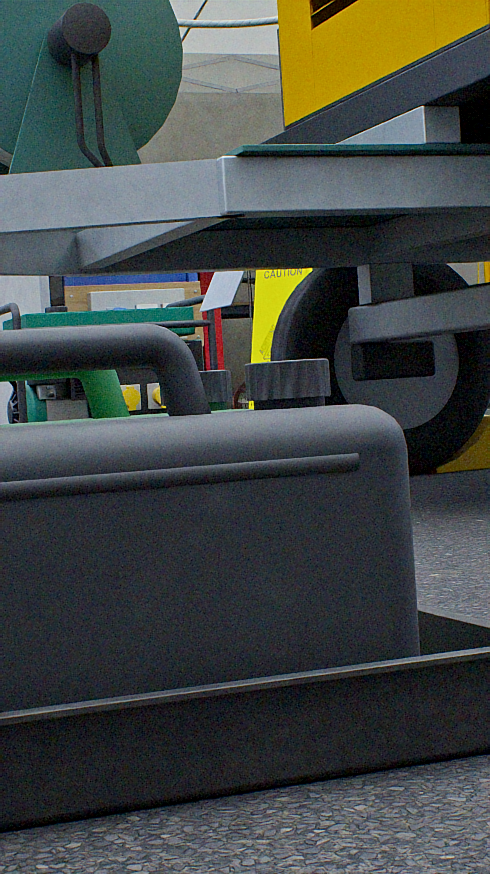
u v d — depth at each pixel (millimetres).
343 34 2421
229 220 2908
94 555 778
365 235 3158
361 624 831
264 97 9399
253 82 9449
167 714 770
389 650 837
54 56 2730
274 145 2110
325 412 838
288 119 2657
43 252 2883
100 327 853
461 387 3460
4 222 2162
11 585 764
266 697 788
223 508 803
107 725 759
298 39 2591
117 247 2675
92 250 2833
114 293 6162
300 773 799
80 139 2664
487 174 2260
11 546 763
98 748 758
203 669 799
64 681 773
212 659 801
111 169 2150
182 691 765
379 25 2300
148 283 6272
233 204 2121
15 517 764
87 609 777
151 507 789
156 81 2847
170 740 772
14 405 4633
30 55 2764
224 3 8827
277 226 3069
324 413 837
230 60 9394
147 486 787
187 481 794
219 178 2132
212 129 9283
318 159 2166
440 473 3442
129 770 765
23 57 2759
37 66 2745
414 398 3427
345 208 2181
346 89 2426
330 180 2172
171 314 4615
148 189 2147
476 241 3248
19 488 763
